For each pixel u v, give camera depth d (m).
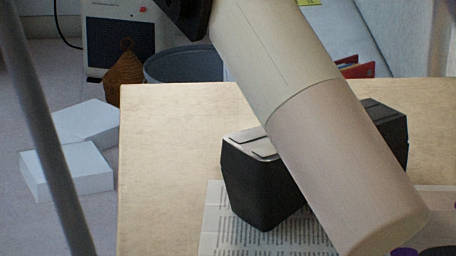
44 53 3.667
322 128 0.563
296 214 0.971
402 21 1.593
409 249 0.921
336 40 1.764
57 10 3.753
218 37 0.599
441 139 1.101
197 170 1.043
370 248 0.559
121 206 0.983
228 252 0.916
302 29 0.589
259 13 0.587
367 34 1.789
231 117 1.144
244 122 1.134
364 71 1.605
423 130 1.119
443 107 1.167
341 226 0.553
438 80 1.229
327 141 0.560
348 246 0.552
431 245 0.926
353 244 0.549
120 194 1.002
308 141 0.564
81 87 3.426
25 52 0.092
